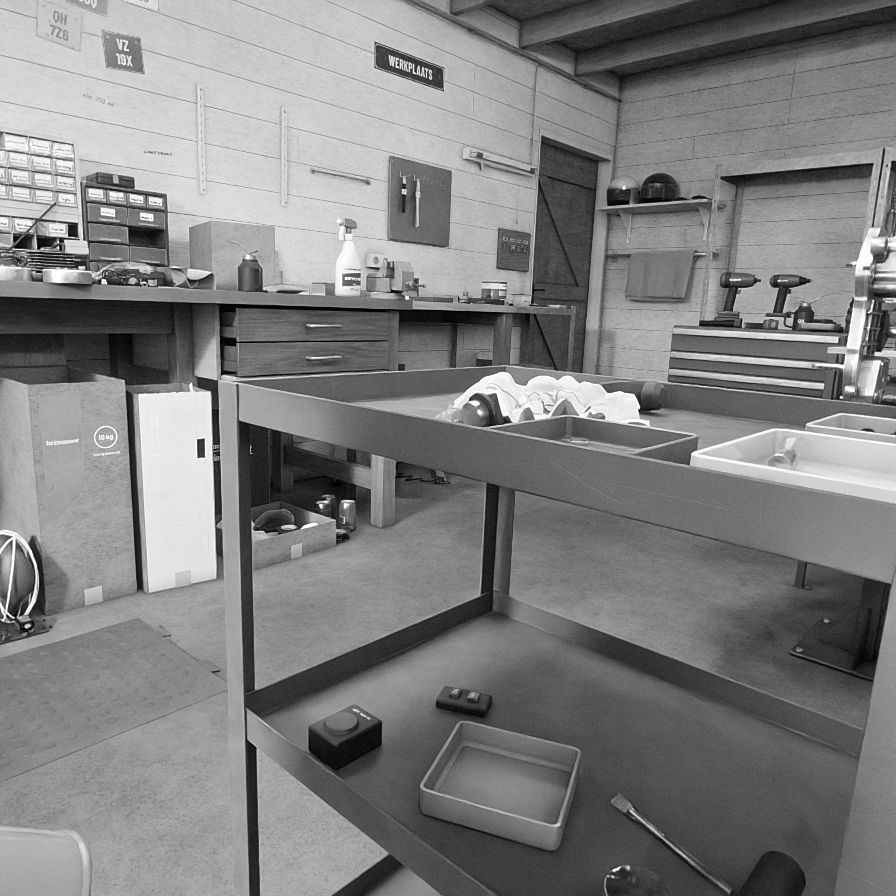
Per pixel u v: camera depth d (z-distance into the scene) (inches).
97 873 41.79
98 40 97.81
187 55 107.25
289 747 24.68
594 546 104.98
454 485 138.17
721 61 177.05
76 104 97.18
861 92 157.32
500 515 37.92
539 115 172.23
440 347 160.05
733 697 30.06
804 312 110.49
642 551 103.55
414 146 144.17
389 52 135.33
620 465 14.30
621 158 198.90
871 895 11.87
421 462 18.28
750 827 22.93
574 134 184.19
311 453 121.51
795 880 19.42
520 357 183.05
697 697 30.77
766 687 66.26
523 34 161.16
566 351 205.76
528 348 182.00
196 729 56.42
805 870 21.17
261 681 64.02
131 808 47.31
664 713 29.43
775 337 105.78
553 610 81.82
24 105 92.63
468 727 26.56
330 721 25.90
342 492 129.83
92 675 63.40
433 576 90.83
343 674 31.31
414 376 31.46
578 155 193.86
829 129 162.64
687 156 186.07
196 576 85.32
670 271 188.01
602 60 174.04
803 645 74.32
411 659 33.20
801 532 12.05
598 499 14.76
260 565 91.06
